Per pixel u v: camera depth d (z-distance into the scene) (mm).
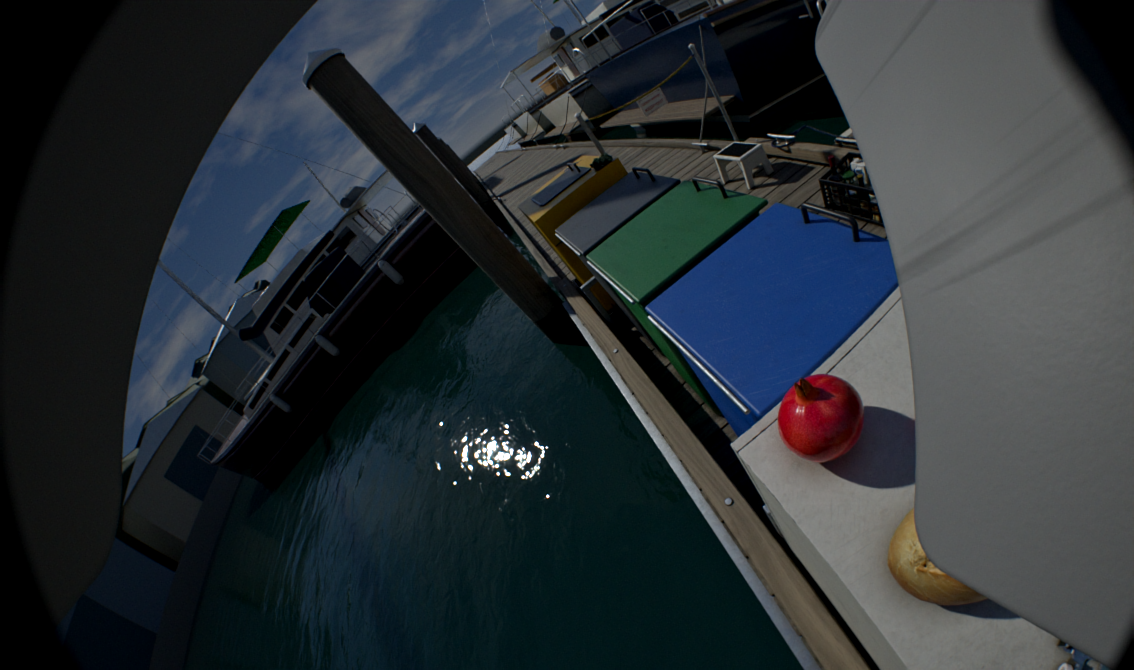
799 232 700
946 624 168
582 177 1666
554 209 1616
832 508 293
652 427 1533
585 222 1405
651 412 1367
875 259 544
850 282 554
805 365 525
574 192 1601
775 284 658
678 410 1463
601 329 1873
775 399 525
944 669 146
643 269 952
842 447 278
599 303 1841
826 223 667
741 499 974
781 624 813
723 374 610
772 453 365
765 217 796
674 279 889
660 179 1277
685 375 1286
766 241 745
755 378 568
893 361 331
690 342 700
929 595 170
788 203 1832
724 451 1236
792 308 602
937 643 163
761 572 815
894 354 334
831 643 603
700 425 1360
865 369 349
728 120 2172
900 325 346
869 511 268
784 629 799
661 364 1671
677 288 823
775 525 764
